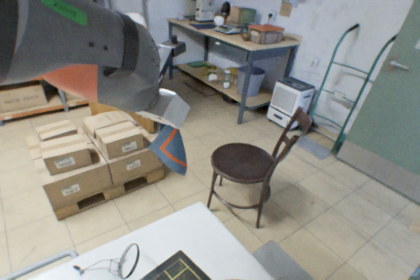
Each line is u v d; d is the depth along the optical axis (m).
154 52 0.378
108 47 0.297
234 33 2.728
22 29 0.218
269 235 1.705
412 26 1.657
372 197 2.054
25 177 2.005
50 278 0.609
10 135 2.454
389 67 1.841
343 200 2.009
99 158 1.714
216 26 3.050
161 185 2.031
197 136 2.636
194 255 0.684
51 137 1.697
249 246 1.629
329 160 2.434
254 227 1.753
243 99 2.692
